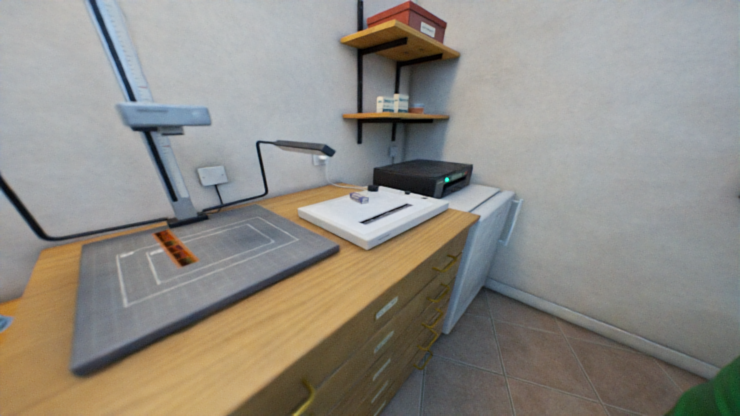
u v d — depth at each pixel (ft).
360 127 3.767
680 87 2.424
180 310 1.108
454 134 4.131
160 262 1.493
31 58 1.509
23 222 1.704
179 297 1.191
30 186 1.673
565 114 3.080
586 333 3.674
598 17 2.625
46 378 0.885
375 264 1.604
